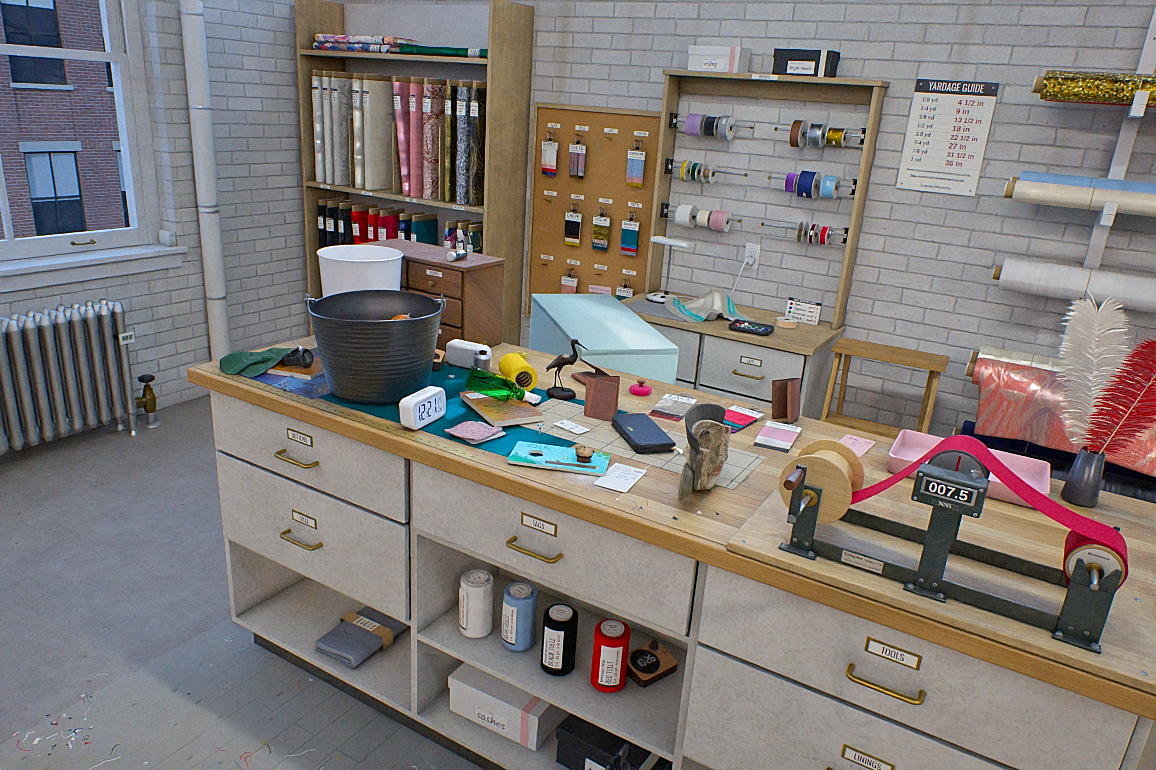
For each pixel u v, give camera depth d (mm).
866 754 1498
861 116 3384
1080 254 3115
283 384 2138
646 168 3908
